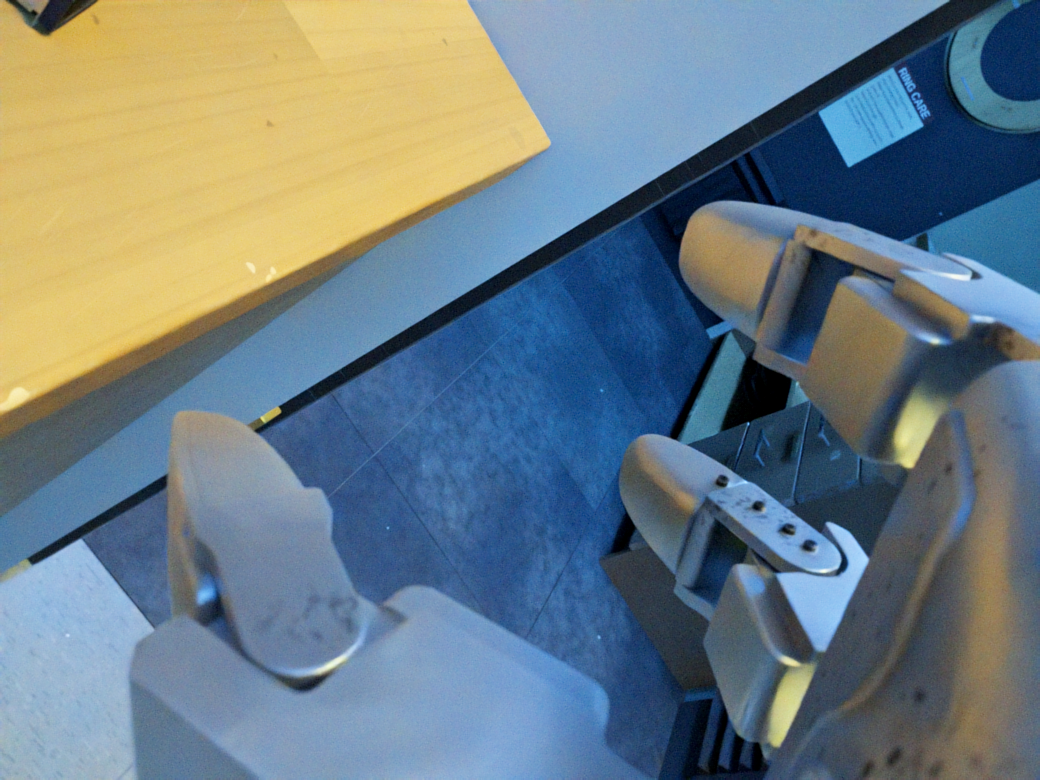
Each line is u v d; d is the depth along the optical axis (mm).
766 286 134
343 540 1288
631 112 350
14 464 352
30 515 764
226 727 57
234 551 74
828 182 2570
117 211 173
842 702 65
